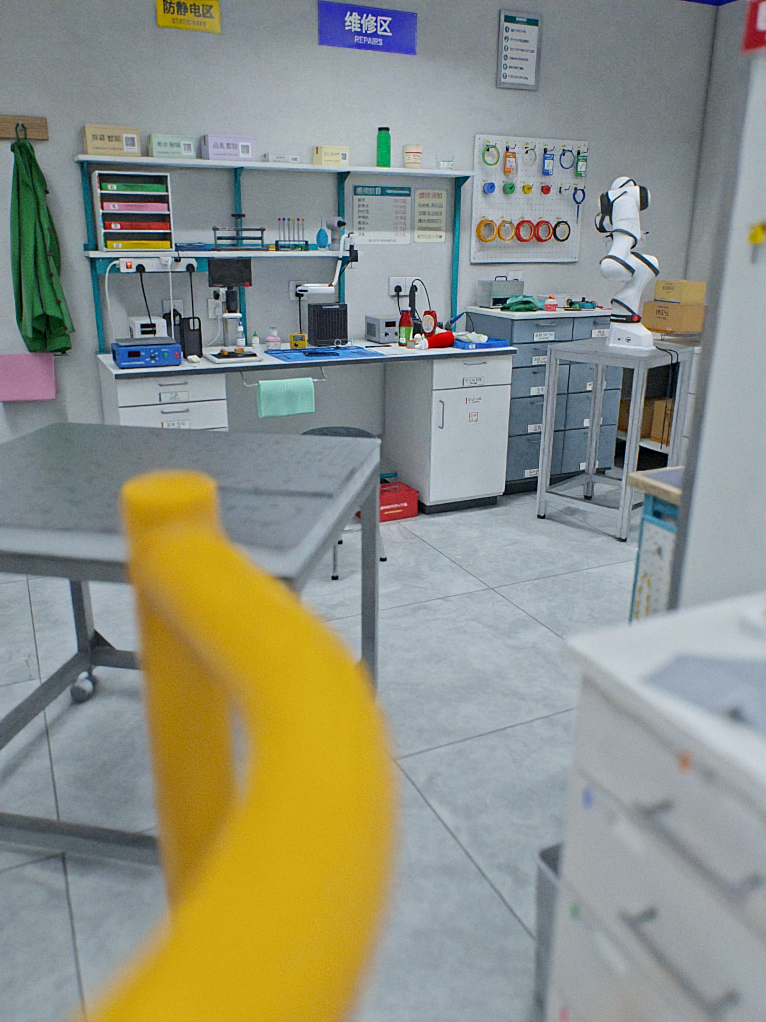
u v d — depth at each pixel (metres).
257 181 3.587
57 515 1.471
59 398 3.505
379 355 3.458
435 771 2.031
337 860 0.327
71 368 3.490
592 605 2.946
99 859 1.739
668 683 0.722
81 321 3.452
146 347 3.095
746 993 0.666
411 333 3.747
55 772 2.017
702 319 4.443
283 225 3.516
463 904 1.629
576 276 4.446
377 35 3.616
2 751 2.097
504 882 1.685
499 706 2.312
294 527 1.419
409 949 1.526
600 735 0.799
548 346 3.587
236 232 3.583
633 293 3.469
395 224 3.913
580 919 0.872
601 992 0.854
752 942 0.653
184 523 0.670
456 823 1.853
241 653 0.506
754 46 1.072
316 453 1.895
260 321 3.778
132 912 1.604
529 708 2.304
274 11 3.413
